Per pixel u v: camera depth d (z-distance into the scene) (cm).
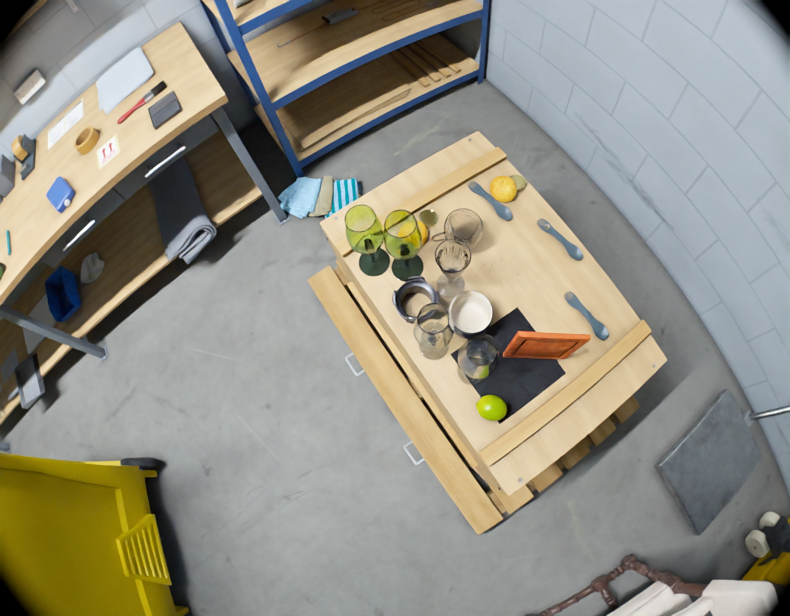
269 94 158.6
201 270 199.2
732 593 68.7
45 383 189.9
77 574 91.4
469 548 154.9
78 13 99.8
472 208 115.0
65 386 188.2
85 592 90.6
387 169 206.3
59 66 113.7
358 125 201.5
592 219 190.8
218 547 160.7
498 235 112.2
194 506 166.7
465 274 109.8
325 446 171.5
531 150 204.0
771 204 100.6
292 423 175.1
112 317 197.0
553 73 169.5
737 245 127.5
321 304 189.0
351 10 172.1
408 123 214.0
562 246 110.0
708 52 89.1
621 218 189.9
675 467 147.6
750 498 142.9
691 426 156.2
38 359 173.0
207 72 123.2
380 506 162.8
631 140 153.7
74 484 110.0
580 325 103.6
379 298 109.8
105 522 119.5
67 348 172.9
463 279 109.5
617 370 99.5
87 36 112.8
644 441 160.0
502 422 98.7
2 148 118.5
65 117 130.2
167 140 118.1
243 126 221.5
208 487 169.1
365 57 162.7
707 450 147.4
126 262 182.7
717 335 164.6
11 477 79.3
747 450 143.9
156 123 116.5
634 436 161.2
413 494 163.3
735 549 136.1
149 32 134.3
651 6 96.2
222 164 193.0
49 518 90.2
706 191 129.8
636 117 142.2
